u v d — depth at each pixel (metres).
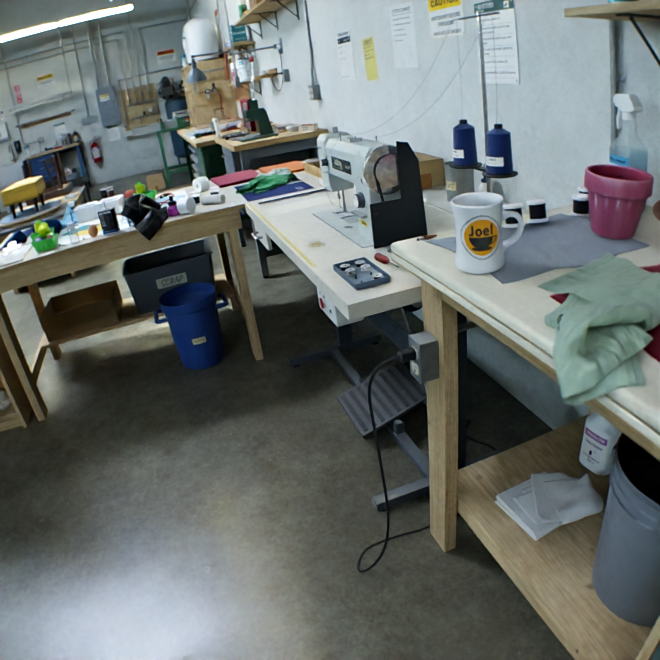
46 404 2.428
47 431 2.214
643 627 0.898
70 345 3.010
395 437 1.877
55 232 2.257
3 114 8.228
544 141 1.470
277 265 3.734
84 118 8.788
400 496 1.603
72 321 2.561
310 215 1.872
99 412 2.313
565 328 0.619
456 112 1.869
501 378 2.104
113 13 8.193
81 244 2.031
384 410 1.934
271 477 1.817
